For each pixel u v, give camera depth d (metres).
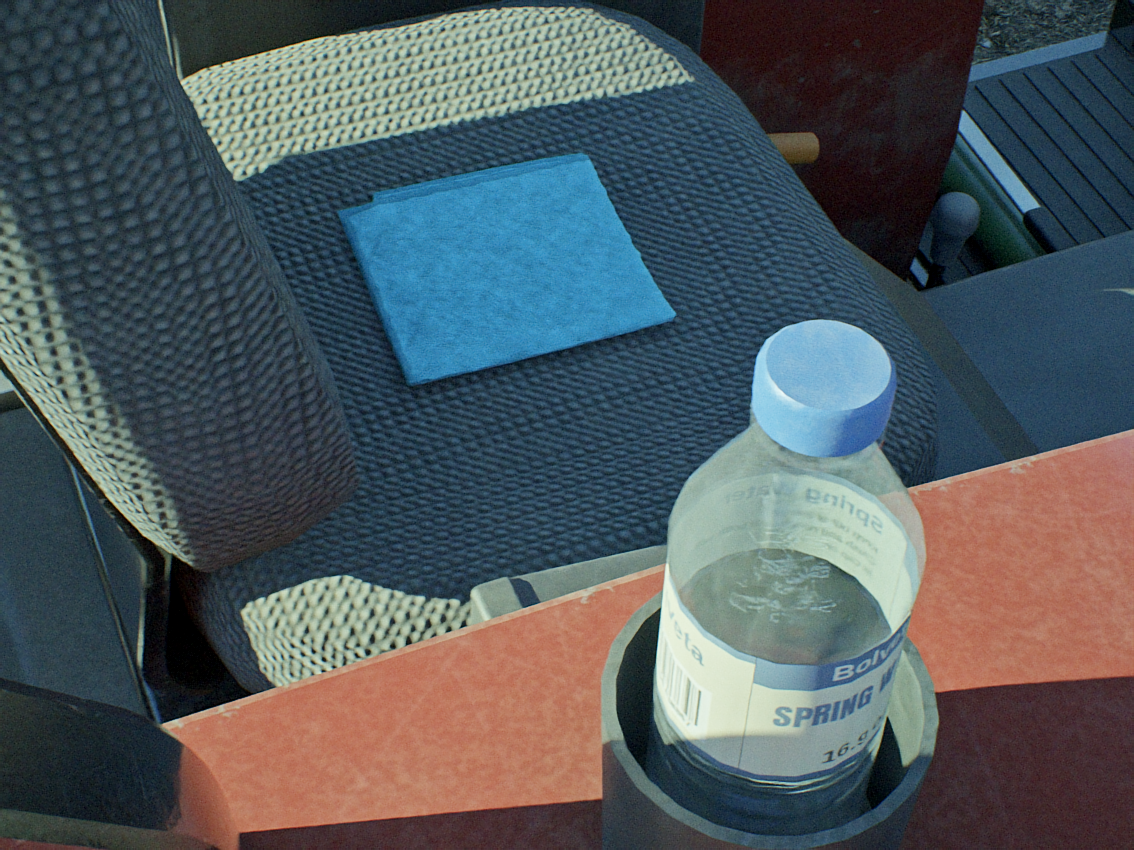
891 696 0.568
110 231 0.669
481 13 1.215
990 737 0.624
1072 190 1.961
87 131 0.640
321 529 0.956
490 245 1.103
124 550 0.941
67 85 0.625
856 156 1.680
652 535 0.937
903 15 1.581
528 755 0.618
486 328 1.059
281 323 0.738
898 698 0.563
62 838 0.443
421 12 1.261
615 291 1.080
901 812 0.527
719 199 1.139
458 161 1.153
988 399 1.374
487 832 0.598
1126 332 1.463
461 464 0.996
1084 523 0.694
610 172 1.156
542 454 1.000
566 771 0.614
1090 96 2.065
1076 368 1.437
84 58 0.624
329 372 0.801
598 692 0.635
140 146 0.654
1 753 0.437
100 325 0.698
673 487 0.965
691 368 1.048
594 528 0.941
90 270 0.678
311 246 1.108
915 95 1.654
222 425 0.760
